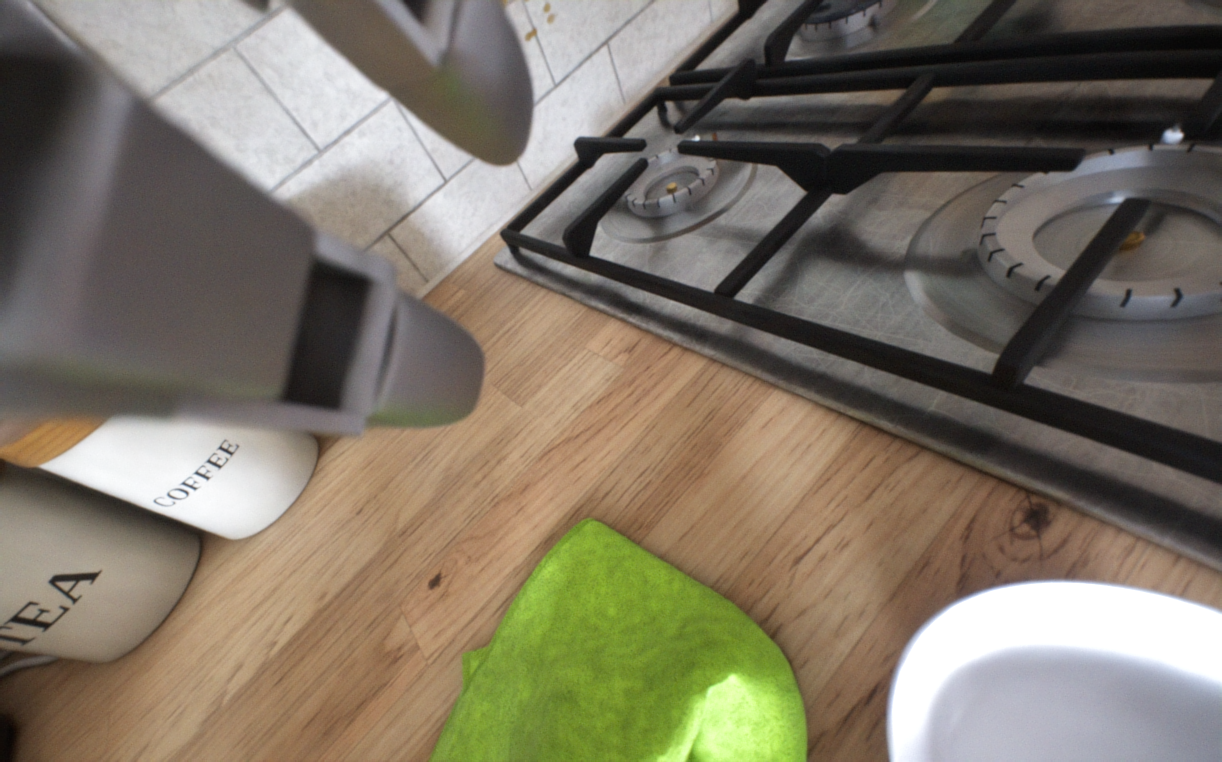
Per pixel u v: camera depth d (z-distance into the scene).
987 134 0.276
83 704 0.320
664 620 0.181
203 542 0.373
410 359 0.071
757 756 0.149
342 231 0.407
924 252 0.243
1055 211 0.224
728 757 0.152
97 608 0.306
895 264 0.249
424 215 0.442
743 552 0.202
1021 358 0.160
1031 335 0.161
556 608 0.206
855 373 0.222
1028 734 0.134
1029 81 0.267
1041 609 0.116
